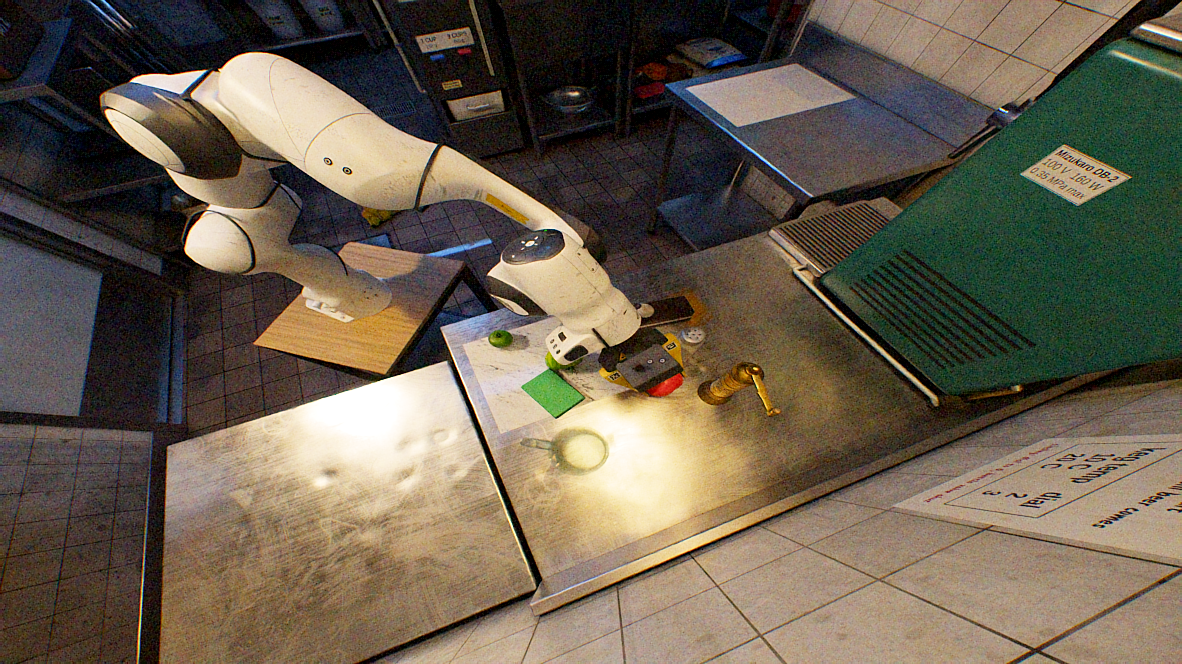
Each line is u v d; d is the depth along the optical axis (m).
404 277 0.979
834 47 1.069
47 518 0.958
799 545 0.353
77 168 1.439
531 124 1.949
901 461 0.481
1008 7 0.759
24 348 1.137
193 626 0.482
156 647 1.019
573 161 2.166
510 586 0.495
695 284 0.741
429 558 0.514
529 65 1.656
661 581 0.389
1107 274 0.368
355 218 1.971
